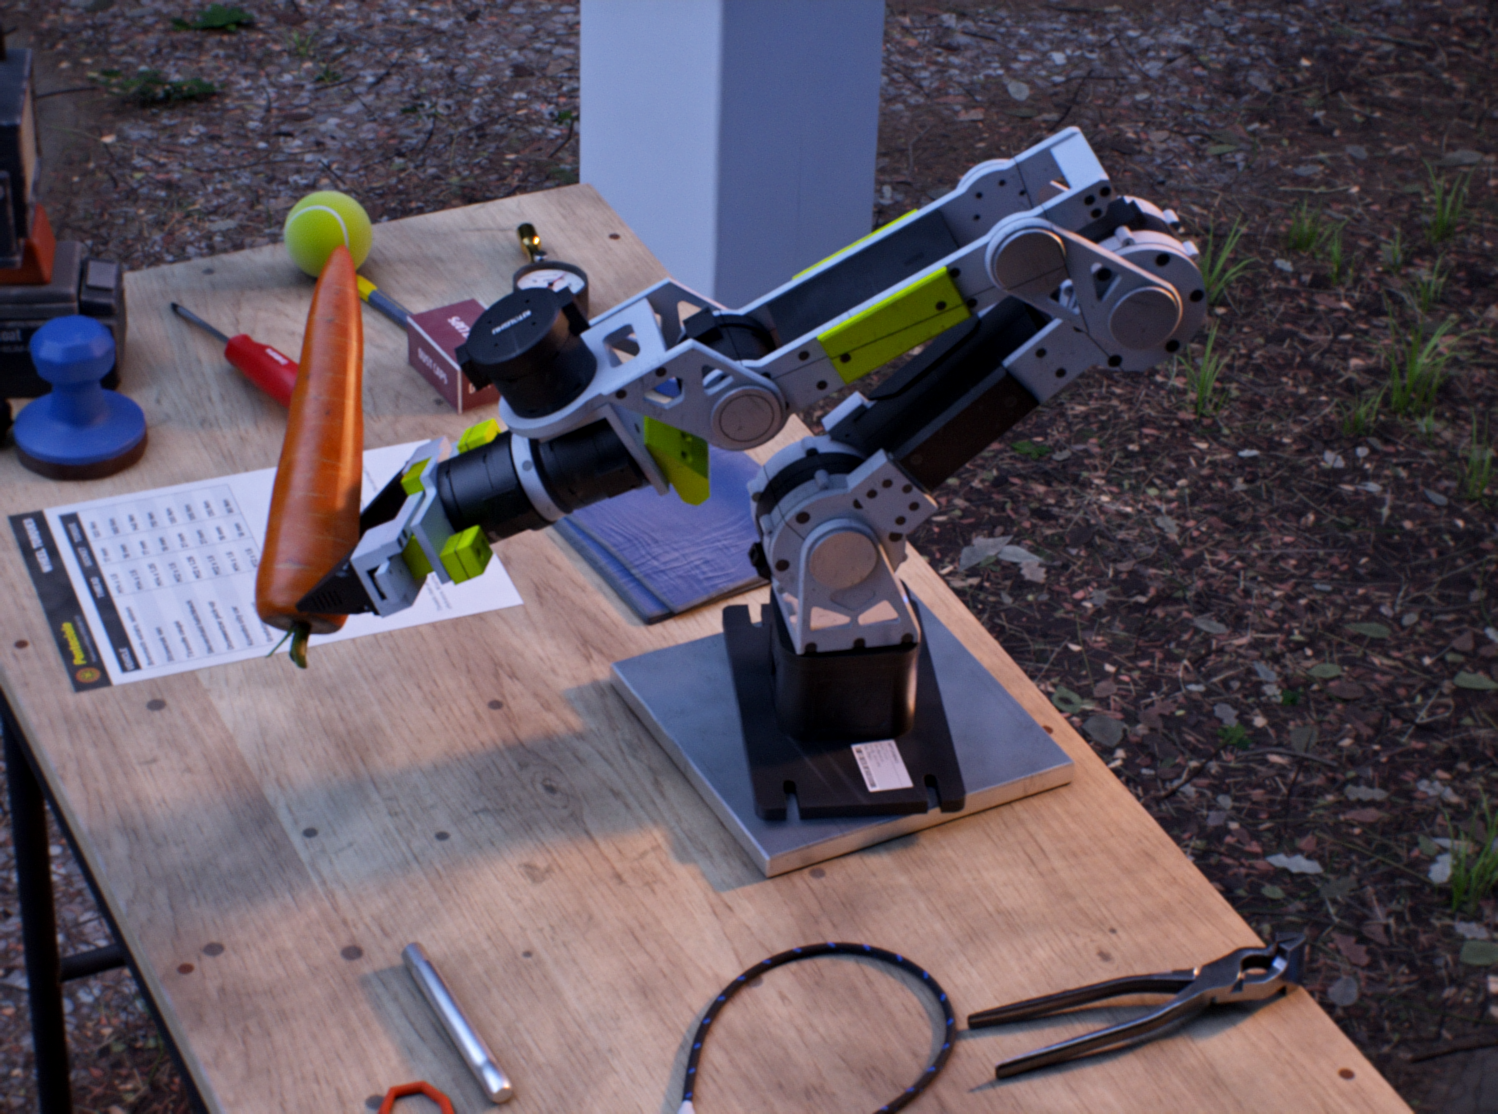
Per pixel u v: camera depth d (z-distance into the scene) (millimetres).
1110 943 2033
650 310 2007
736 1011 1975
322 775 2140
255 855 2075
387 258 2661
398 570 1989
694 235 4053
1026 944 2030
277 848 2081
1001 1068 1931
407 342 2561
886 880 2073
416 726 2183
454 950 2011
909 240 2008
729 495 2389
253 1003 1969
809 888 2065
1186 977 1981
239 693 2205
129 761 2145
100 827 2093
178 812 2106
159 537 2344
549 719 2192
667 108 3994
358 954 2005
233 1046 1940
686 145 3998
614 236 2699
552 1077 1927
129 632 2254
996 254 1964
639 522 2365
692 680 2203
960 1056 1950
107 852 2074
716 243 4038
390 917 2033
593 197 2749
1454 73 4784
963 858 2092
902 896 2062
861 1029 1966
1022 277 1974
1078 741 2190
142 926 2020
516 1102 1910
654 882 2065
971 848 2100
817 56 4034
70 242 2493
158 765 2143
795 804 2104
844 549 2058
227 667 2227
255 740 2166
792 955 2009
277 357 2469
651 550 2337
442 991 1960
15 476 2400
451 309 2524
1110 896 2068
